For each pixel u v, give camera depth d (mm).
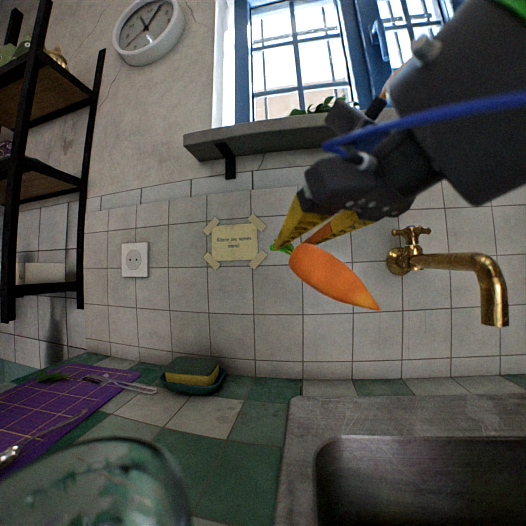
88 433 259
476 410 267
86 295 561
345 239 430
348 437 257
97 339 545
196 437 268
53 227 625
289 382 420
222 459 231
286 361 439
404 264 351
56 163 643
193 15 565
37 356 614
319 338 428
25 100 422
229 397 371
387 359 396
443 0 489
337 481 246
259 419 308
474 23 71
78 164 617
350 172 139
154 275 514
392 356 395
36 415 279
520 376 332
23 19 783
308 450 239
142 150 562
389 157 133
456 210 385
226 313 471
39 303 622
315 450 238
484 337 358
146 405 336
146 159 557
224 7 633
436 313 382
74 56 671
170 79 562
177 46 568
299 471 209
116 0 649
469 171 91
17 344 640
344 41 565
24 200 632
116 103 601
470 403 283
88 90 583
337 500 242
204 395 376
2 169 427
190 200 506
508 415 246
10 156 418
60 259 608
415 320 390
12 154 417
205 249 490
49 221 631
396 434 248
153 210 526
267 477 206
